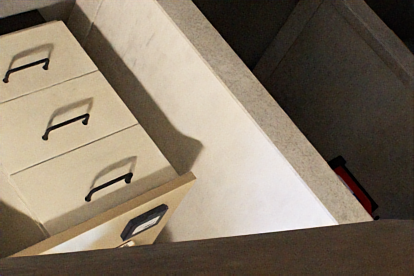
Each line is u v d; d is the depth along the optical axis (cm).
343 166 382.8
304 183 205.0
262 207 220.0
